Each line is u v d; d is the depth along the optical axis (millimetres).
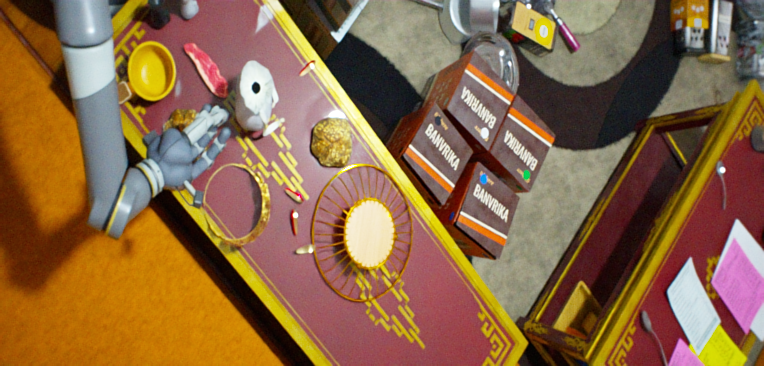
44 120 1481
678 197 2016
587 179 2520
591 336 1959
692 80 2714
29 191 1466
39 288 1469
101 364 1511
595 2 2549
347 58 2189
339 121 1526
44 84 1491
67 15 891
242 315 1641
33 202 1469
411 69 2270
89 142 982
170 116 1419
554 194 2466
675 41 2662
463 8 2235
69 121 1502
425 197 1871
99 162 999
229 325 1617
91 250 1508
